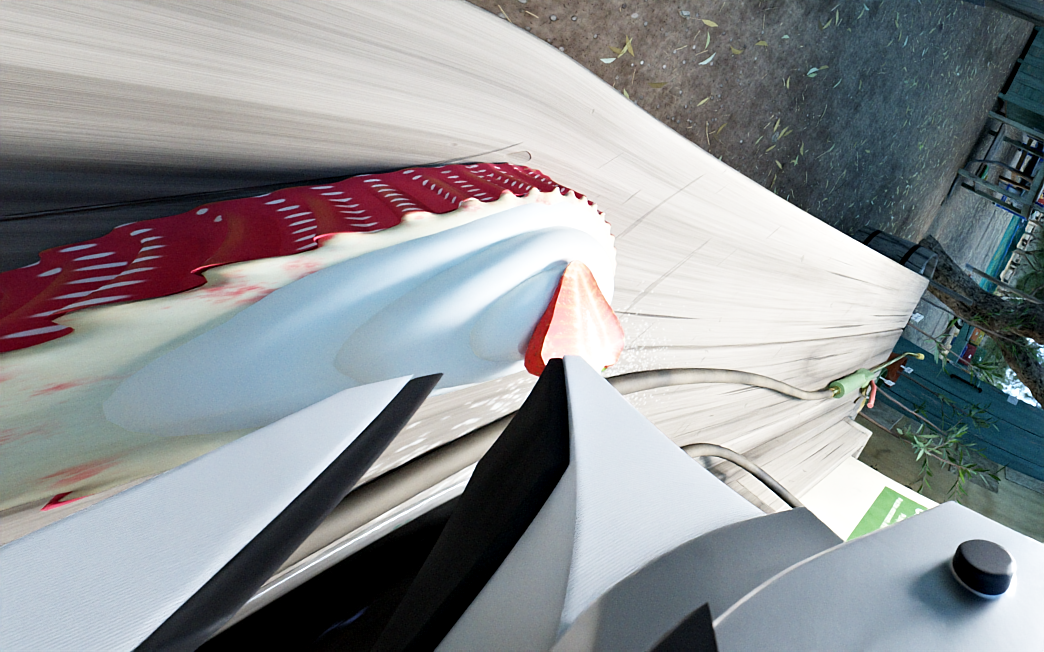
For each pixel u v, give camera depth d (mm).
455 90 93
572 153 128
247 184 84
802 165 1624
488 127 100
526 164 112
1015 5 2167
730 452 309
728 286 270
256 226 78
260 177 84
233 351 69
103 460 72
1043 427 2062
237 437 77
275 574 113
